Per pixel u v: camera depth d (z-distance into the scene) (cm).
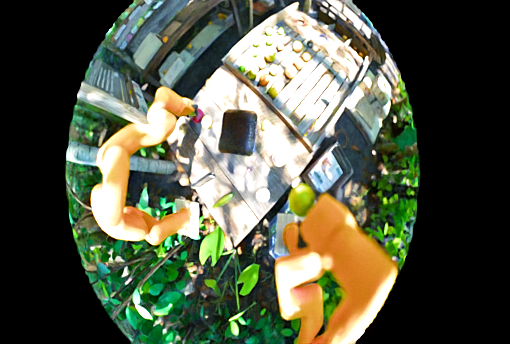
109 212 20.6
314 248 20.3
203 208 150.4
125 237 30.8
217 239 95.4
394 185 71.2
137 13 56.1
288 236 55.0
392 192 73.1
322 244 18.9
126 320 38.9
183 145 80.3
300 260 33.8
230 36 172.4
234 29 171.8
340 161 130.1
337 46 62.8
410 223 38.3
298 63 64.4
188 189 154.5
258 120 70.6
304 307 27.8
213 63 174.7
